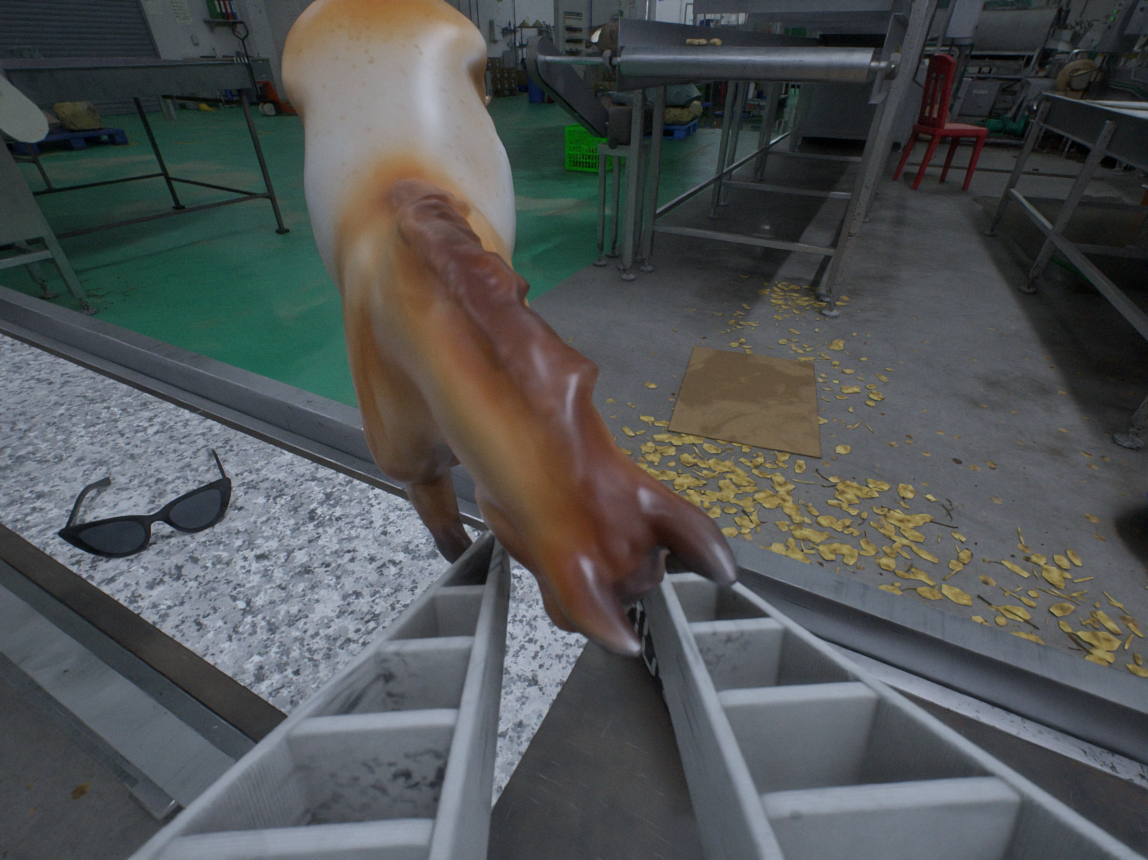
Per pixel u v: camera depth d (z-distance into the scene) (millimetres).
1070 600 1154
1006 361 2039
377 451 113
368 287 95
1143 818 372
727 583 53
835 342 2158
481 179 124
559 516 58
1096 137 2375
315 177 119
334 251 116
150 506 612
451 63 123
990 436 1642
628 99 2591
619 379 1908
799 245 2438
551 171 5087
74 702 381
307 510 608
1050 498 1416
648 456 1546
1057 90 6350
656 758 401
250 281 2672
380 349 96
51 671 400
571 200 4131
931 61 4245
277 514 603
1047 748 409
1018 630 1093
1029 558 1248
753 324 2293
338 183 114
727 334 2215
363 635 480
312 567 542
